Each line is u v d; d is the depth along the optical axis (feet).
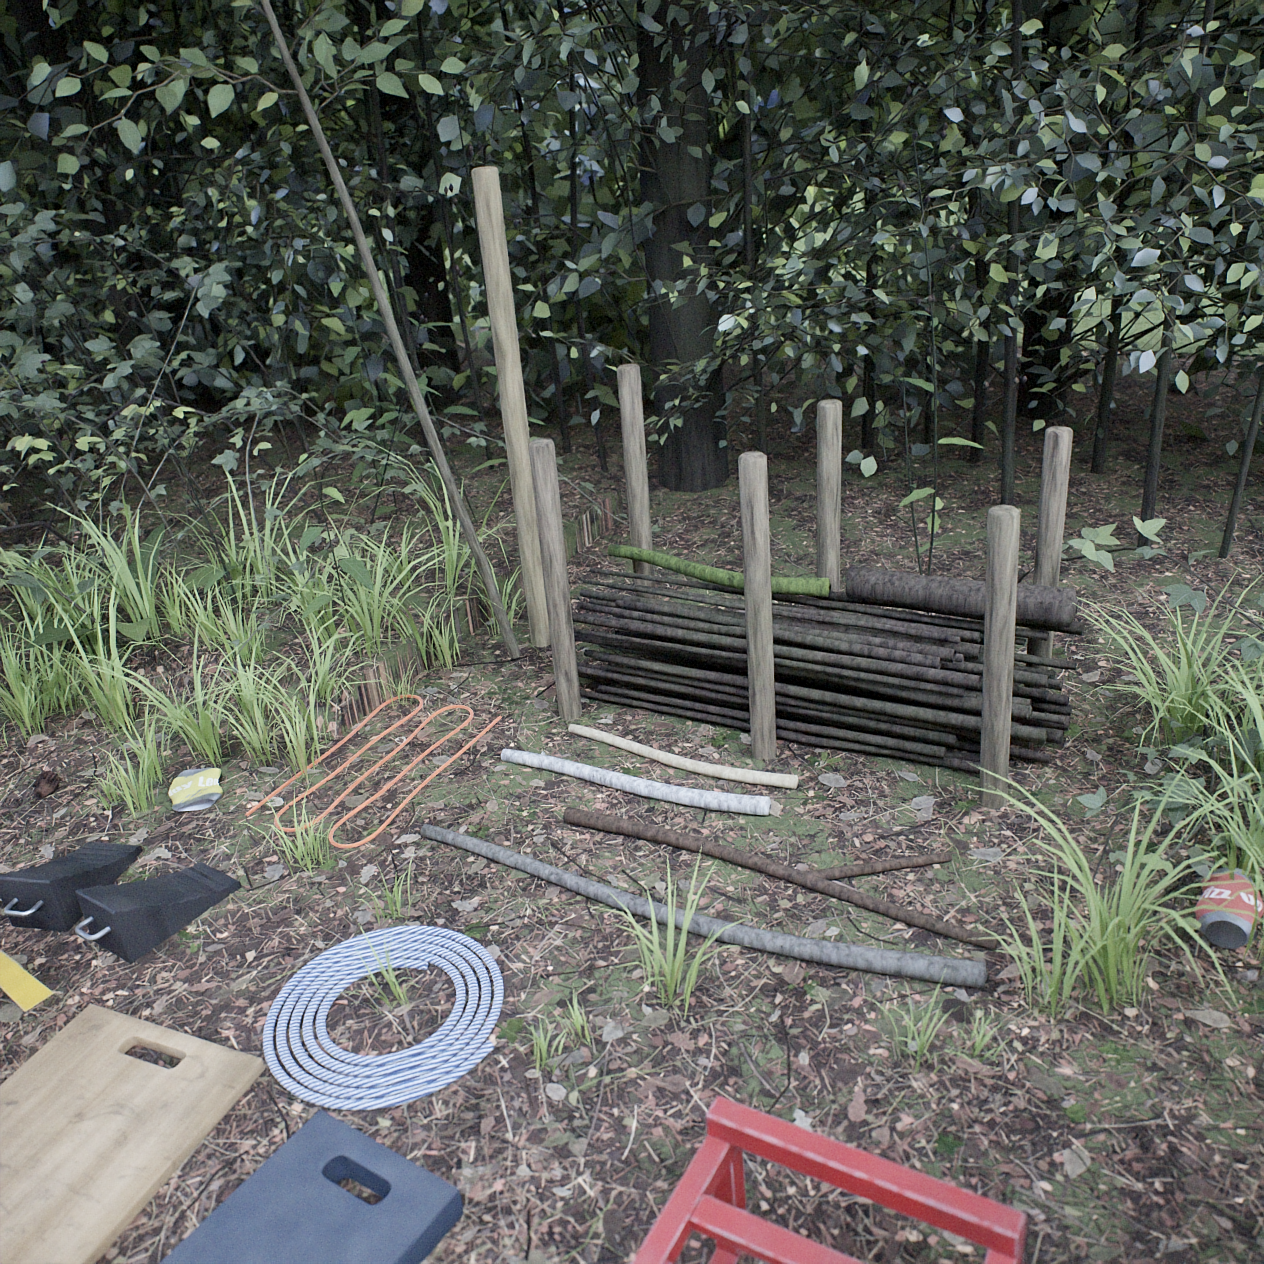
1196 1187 4.163
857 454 10.600
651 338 10.445
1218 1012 4.852
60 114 10.943
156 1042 5.126
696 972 5.155
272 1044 5.107
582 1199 4.324
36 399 8.953
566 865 6.063
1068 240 8.795
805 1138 3.685
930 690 6.318
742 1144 3.766
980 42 9.252
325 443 8.887
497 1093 4.792
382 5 12.139
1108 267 9.624
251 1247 4.117
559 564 6.890
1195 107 7.648
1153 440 8.445
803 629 6.819
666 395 10.457
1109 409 10.081
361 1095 4.808
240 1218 4.224
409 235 12.389
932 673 6.277
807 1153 3.637
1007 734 5.993
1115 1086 4.573
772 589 7.147
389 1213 4.192
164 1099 4.836
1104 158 9.447
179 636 8.299
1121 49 7.990
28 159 11.098
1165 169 6.840
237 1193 4.318
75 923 5.982
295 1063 4.990
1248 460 8.270
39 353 9.388
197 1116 4.743
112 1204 4.406
